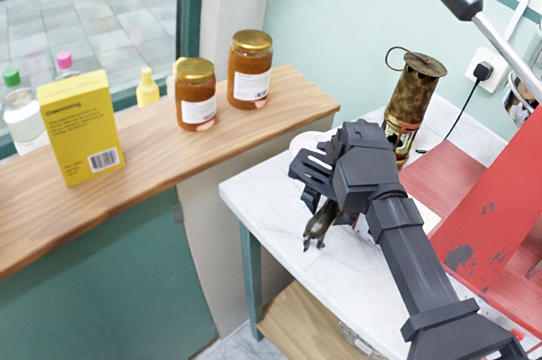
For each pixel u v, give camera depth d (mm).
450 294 282
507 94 467
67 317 342
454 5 312
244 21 1076
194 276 660
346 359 962
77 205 336
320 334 988
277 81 774
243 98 630
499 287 528
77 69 1370
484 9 783
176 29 1145
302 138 645
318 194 521
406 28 895
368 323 488
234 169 615
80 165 349
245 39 584
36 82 1135
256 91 638
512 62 317
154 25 2010
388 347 472
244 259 702
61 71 1289
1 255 216
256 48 581
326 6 990
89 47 1531
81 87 312
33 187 301
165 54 1849
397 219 318
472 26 812
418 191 620
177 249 568
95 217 346
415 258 297
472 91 822
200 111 531
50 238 280
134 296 496
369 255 584
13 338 237
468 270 501
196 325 760
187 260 612
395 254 292
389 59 957
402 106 645
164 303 595
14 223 252
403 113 652
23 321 255
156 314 582
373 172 345
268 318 947
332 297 495
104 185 384
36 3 1484
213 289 758
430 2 836
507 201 425
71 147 324
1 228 233
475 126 895
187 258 609
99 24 1720
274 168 631
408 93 629
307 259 524
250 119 643
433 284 284
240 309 956
